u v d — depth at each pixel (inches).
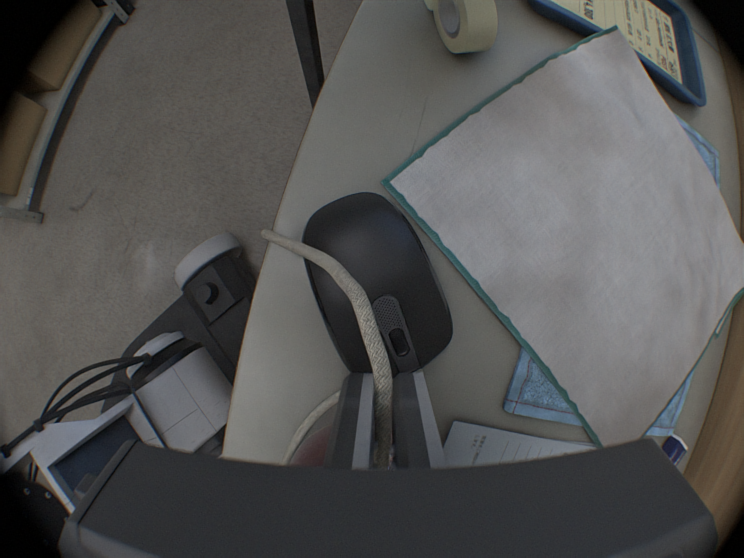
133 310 40.07
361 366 7.63
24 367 38.60
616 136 8.35
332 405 8.31
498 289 8.55
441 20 7.90
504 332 8.70
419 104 8.40
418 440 3.01
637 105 8.54
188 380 17.52
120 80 38.54
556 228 8.49
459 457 8.51
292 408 8.43
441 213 8.44
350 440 3.00
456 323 8.62
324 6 40.29
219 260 33.24
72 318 39.32
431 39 8.36
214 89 39.83
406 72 8.36
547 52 8.58
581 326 8.61
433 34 8.36
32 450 9.51
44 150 33.86
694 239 8.66
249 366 8.34
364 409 3.57
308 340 8.41
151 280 40.15
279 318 8.36
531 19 8.52
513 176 8.53
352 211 7.10
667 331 8.84
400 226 7.10
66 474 11.14
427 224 8.43
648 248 8.70
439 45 8.38
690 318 8.90
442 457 2.74
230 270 33.63
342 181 8.35
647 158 8.45
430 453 2.81
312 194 8.32
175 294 40.43
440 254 8.54
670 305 8.82
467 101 8.47
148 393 15.67
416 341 7.64
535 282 8.51
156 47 38.76
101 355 39.84
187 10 38.79
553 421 8.88
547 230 8.50
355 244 6.92
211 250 33.51
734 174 9.24
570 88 8.13
